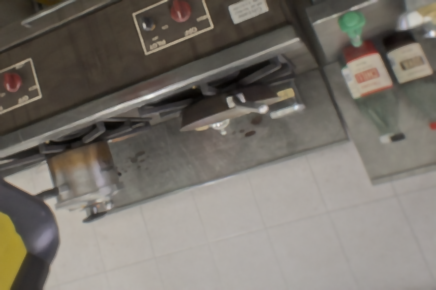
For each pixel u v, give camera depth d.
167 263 1.869
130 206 1.879
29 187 2.101
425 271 1.593
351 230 1.672
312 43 1.770
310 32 1.776
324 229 1.699
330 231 1.692
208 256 1.820
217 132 1.802
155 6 1.227
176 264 1.857
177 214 1.874
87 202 1.449
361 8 0.942
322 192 1.712
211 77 1.185
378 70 1.296
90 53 1.277
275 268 1.739
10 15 2.223
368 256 1.648
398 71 1.353
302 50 1.283
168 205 1.889
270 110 1.594
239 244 1.787
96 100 1.239
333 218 1.693
